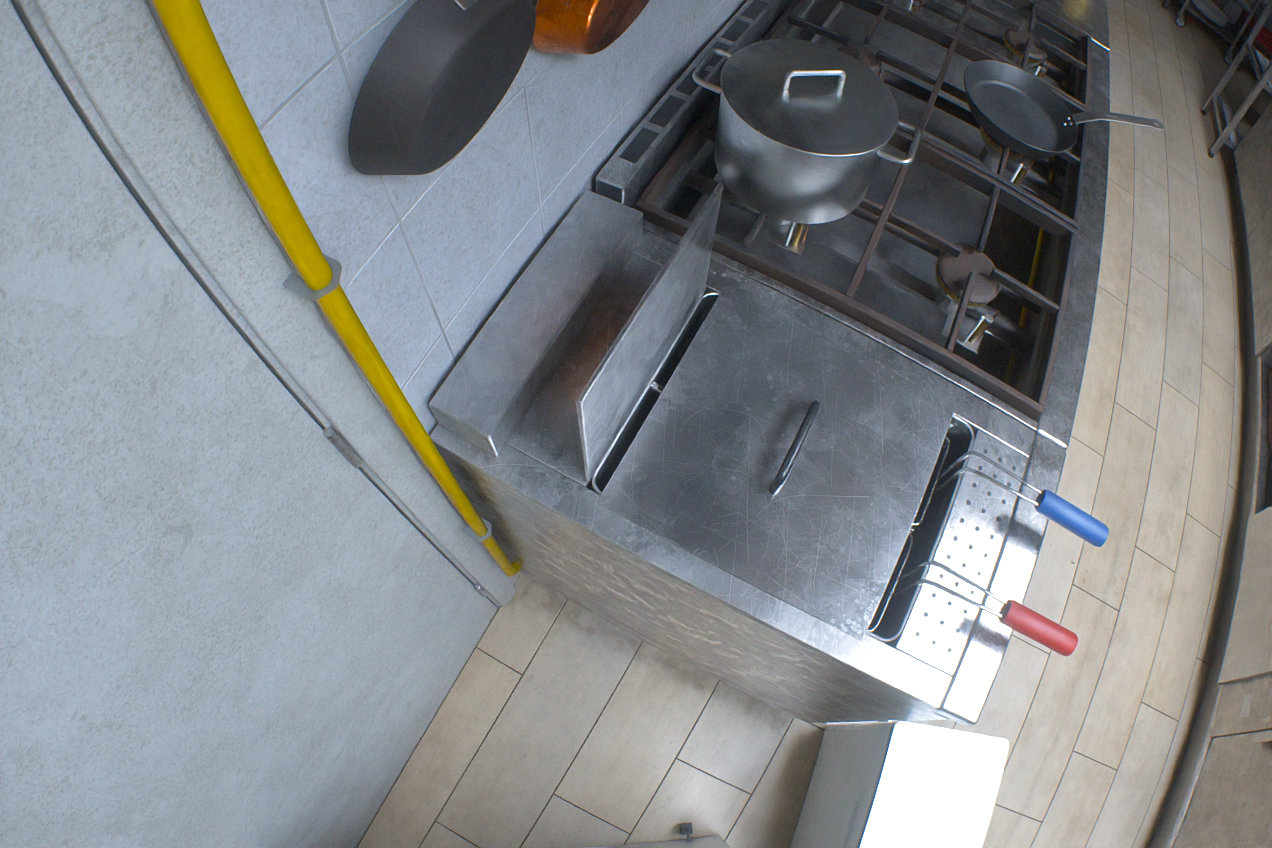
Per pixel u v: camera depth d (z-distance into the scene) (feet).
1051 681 5.255
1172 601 5.469
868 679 2.604
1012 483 2.815
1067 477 5.949
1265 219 6.239
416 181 1.986
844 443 2.862
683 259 2.465
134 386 1.317
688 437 2.865
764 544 2.710
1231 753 4.004
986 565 2.685
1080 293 3.197
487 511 3.602
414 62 1.343
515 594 5.566
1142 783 4.816
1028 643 5.395
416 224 2.108
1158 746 4.939
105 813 1.620
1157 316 6.682
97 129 0.908
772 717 5.225
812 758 5.098
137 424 1.371
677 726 5.203
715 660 4.086
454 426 2.747
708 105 3.570
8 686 1.125
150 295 1.253
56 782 1.353
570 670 5.356
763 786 5.022
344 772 3.788
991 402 2.954
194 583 1.816
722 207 4.293
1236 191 7.622
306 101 1.397
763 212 3.195
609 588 3.696
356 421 2.256
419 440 2.494
